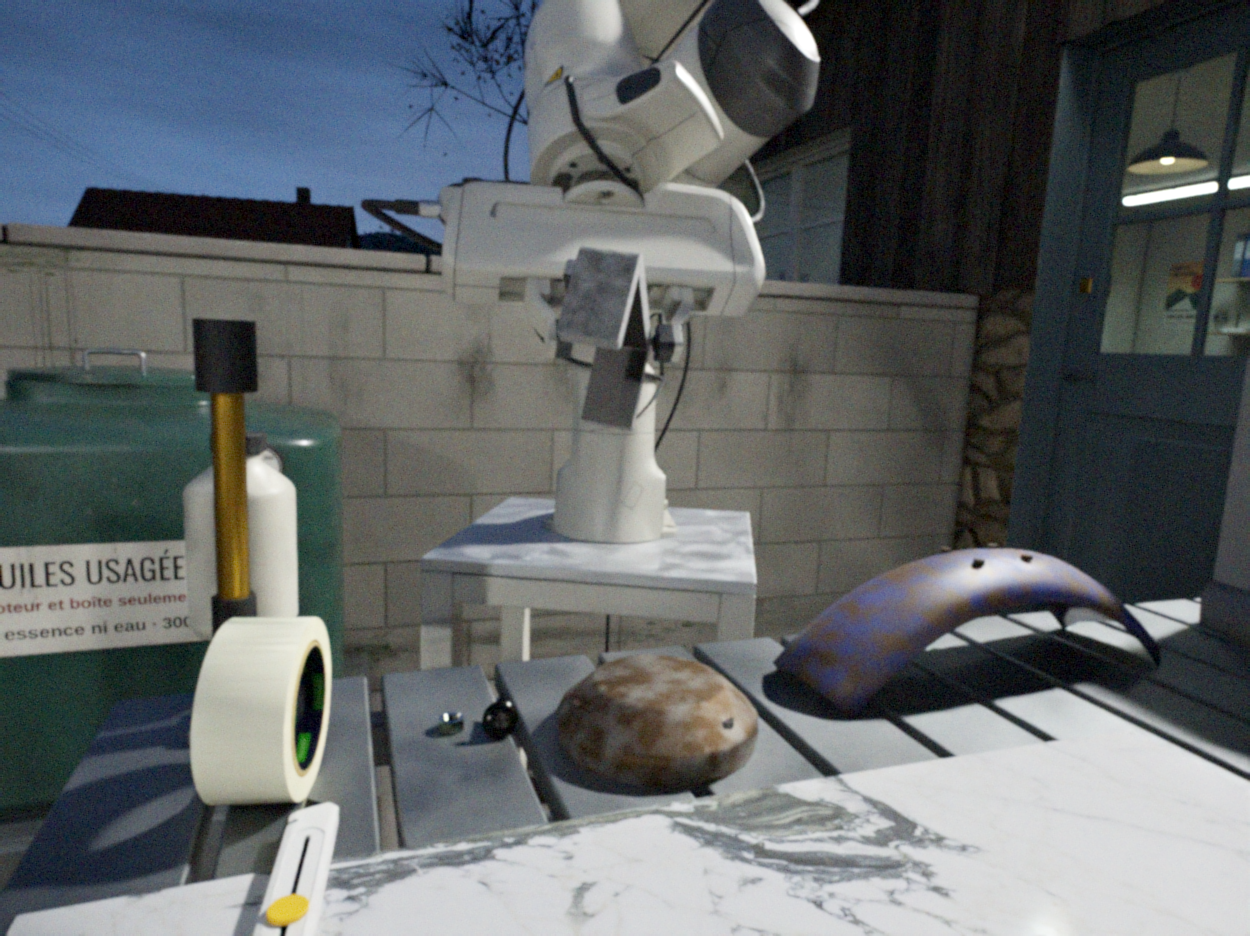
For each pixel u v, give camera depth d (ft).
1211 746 2.121
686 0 2.328
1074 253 9.080
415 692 2.232
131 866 1.481
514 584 3.078
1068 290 9.134
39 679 4.937
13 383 5.196
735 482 9.075
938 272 10.415
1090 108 8.843
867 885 1.497
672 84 1.631
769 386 9.030
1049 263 9.035
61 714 5.006
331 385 7.499
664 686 1.957
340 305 7.418
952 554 2.492
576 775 1.839
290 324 7.304
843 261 12.350
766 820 1.686
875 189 11.603
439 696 2.213
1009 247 9.327
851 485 9.602
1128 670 2.648
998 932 1.393
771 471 9.208
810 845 1.608
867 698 2.187
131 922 1.337
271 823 1.621
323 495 5.497
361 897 1.411
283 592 2.122
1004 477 9.461
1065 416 9.287
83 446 4.828
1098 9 8.243
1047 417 9.375
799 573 9.550
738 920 1.391
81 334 6.792
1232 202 7.595
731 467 9.028
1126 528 8.616
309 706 1.840
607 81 1.721
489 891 1.438
